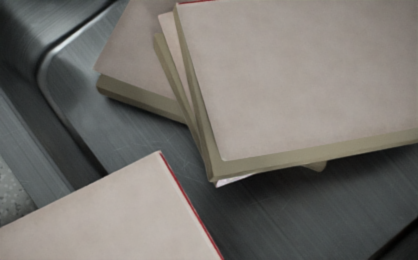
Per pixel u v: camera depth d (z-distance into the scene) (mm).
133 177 383
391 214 562
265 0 507
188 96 496
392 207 564
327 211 566
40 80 608
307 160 483
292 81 473
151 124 594
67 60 614
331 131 457
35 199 405
